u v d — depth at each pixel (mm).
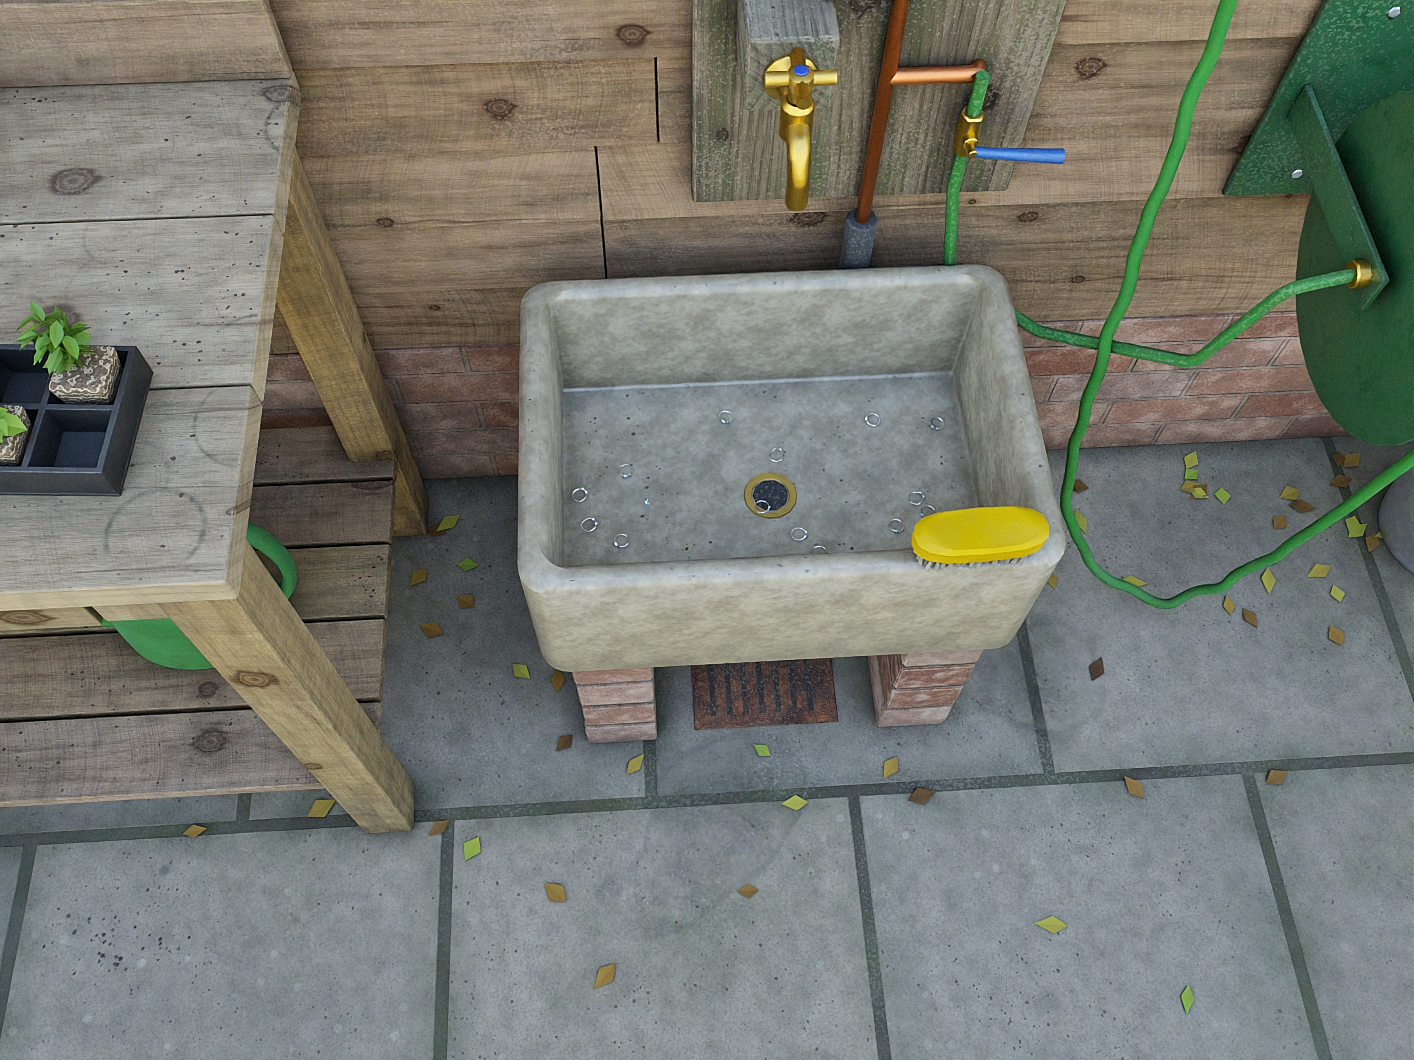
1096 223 1633
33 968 1706
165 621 1531
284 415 1884
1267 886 1786
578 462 1659
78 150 1236
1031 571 1384
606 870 1781
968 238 1641
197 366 1117
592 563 1588
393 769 1692
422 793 1829
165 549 1030
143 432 1083
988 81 1324
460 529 2036
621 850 1795
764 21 1180
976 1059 1671
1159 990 1717
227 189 1215
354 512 1777
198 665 1644
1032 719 1898
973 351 1625
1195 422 2075
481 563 2008
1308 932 1757
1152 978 1724
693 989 1707
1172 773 1863
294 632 1268
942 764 1863
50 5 1191
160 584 1017
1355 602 2001
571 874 1777
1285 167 1535
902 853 1799
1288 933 1756
